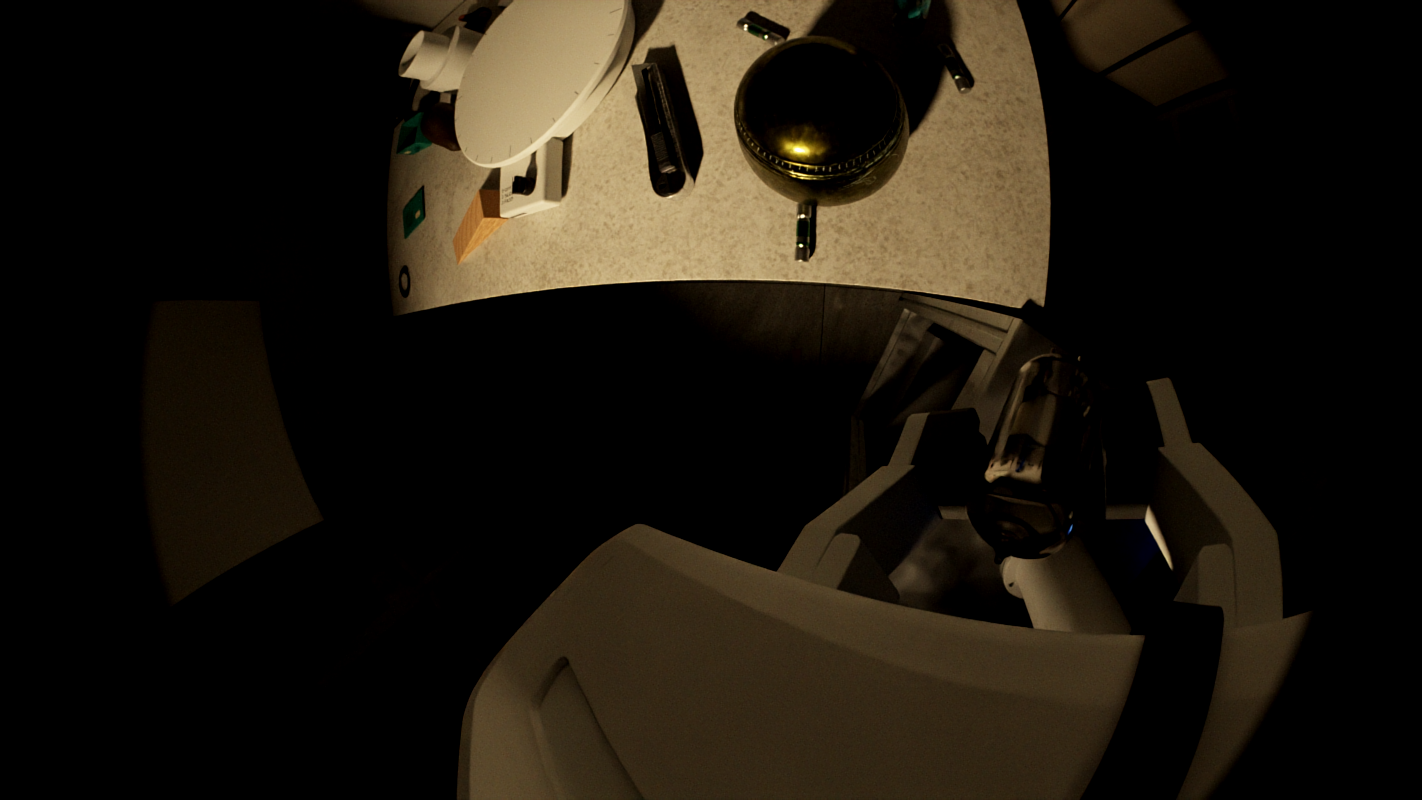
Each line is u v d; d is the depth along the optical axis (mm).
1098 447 252
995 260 248
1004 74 168
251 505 186
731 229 308
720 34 226
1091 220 632
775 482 1276
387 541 900
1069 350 804
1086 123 499
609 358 1290
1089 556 244
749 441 1245
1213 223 288
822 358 1067
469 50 232
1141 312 653
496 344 1389
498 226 374
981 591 350
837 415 1119
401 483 981
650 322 1187
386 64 334
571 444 1519
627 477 1483
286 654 328
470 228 360
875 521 61
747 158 214
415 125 340
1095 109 456
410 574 743
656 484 1447
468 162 352
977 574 344
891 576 378
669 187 287
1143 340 678
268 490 234
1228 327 363
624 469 1471
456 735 1309
